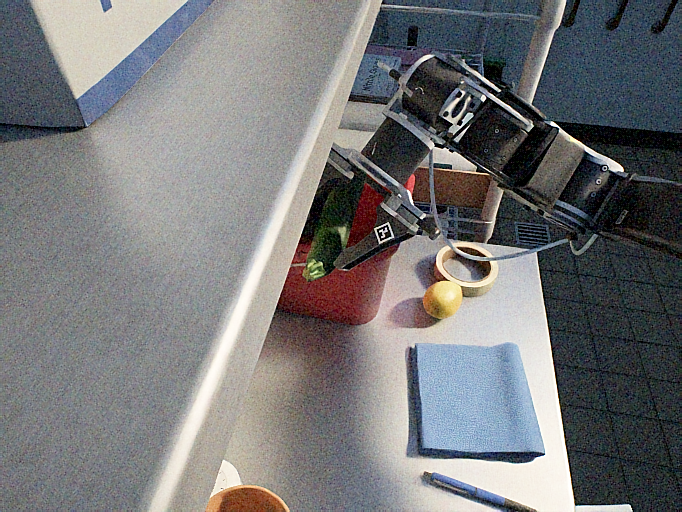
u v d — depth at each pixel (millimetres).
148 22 147
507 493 535
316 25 181
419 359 643
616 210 515
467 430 575
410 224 459
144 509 63
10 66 114
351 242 804
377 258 560
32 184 111
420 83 452
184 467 69
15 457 67
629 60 2332
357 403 609
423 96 452
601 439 1476
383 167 462
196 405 74
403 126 455
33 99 121
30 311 85
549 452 568
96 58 125
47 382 76
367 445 571
